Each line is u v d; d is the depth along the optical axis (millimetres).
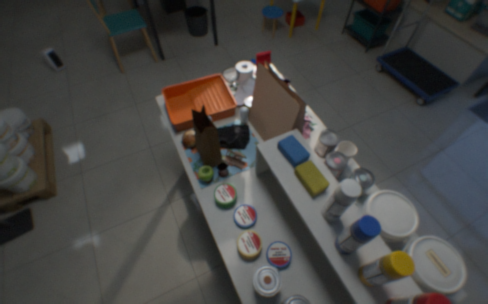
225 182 1215
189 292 1639
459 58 2664
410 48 3112
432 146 2325
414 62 2745
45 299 1596
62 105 2538
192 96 1501
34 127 2192
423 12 2787
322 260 1026
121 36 3219
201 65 2912
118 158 2197
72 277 1672
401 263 601
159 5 3668
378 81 2811
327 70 2899
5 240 1768
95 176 2096
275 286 871
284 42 3190
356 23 3096
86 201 1973
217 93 1480
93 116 2461
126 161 2182
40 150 2059
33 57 2968
